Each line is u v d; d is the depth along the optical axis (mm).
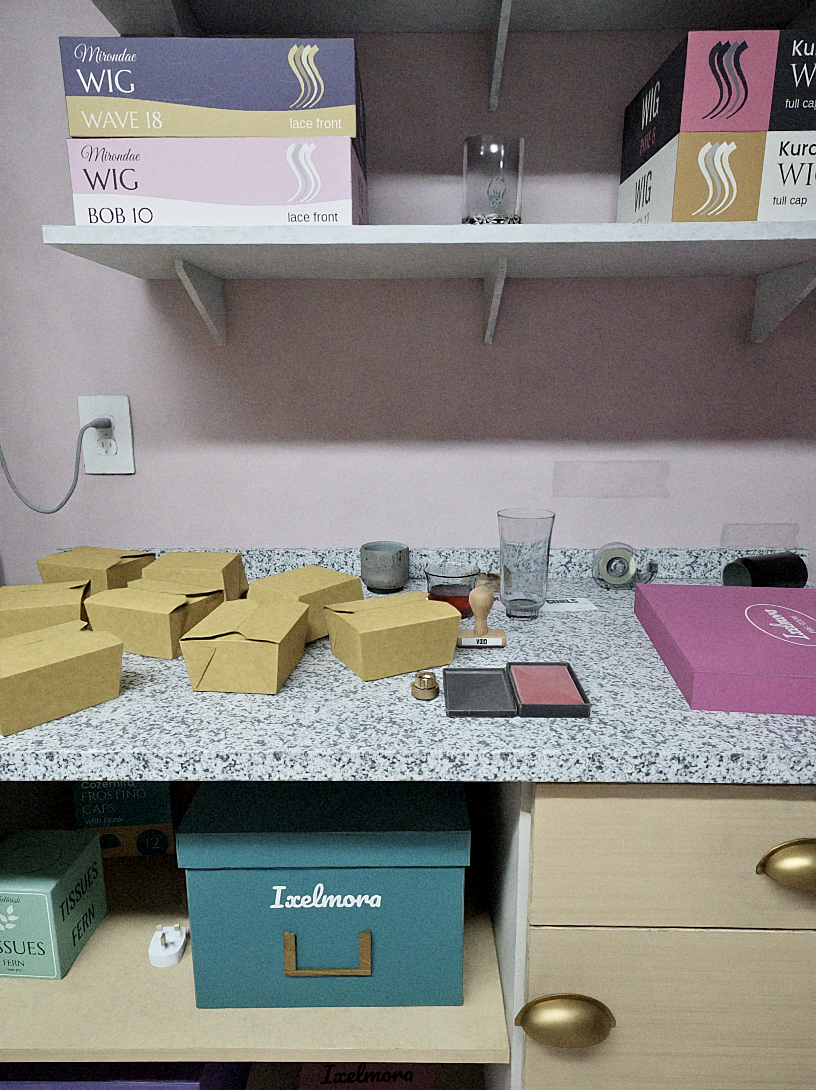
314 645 928
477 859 1107
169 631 862
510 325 1153
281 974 840
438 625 836
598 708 751
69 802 1245
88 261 1138
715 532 1227
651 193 927
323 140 843
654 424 1186
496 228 832
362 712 743
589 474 1207
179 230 837
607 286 1137
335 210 860
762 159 843
